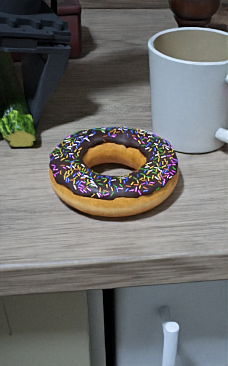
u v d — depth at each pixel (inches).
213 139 18.55
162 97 17.69
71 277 14.71
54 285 14.82
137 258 14.65
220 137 18.24
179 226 15.71
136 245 14.98
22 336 17.63
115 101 21.81
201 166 18.29
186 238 15.30
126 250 14.80
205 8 20.43
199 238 15.33
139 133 17.17
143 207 15.46
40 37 16.92
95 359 20.30
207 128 18.08
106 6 30.79
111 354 26.02
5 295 14.82
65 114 20.76
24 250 14.62
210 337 20.44
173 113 17.80
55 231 15.30
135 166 17.26
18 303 16.55
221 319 19.79
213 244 15.15
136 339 19.84
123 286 15.27
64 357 18.73
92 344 19.65
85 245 14.89
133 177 15.46
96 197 15.02
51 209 16.08
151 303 18.60
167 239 15.23
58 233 15.23
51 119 20.41
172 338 17.32
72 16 23.63
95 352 20.00
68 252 14.63
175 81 16.95
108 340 29.72
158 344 20.25
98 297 17.99
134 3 30.90
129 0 30.75
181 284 18.16
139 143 16.88
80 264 14.45
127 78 23.59
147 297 18.36
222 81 16.94
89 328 19.01
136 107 21.48
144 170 15.79
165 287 18.15
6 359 18.32
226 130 18.19
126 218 15.90
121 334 19.63
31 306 16.73
